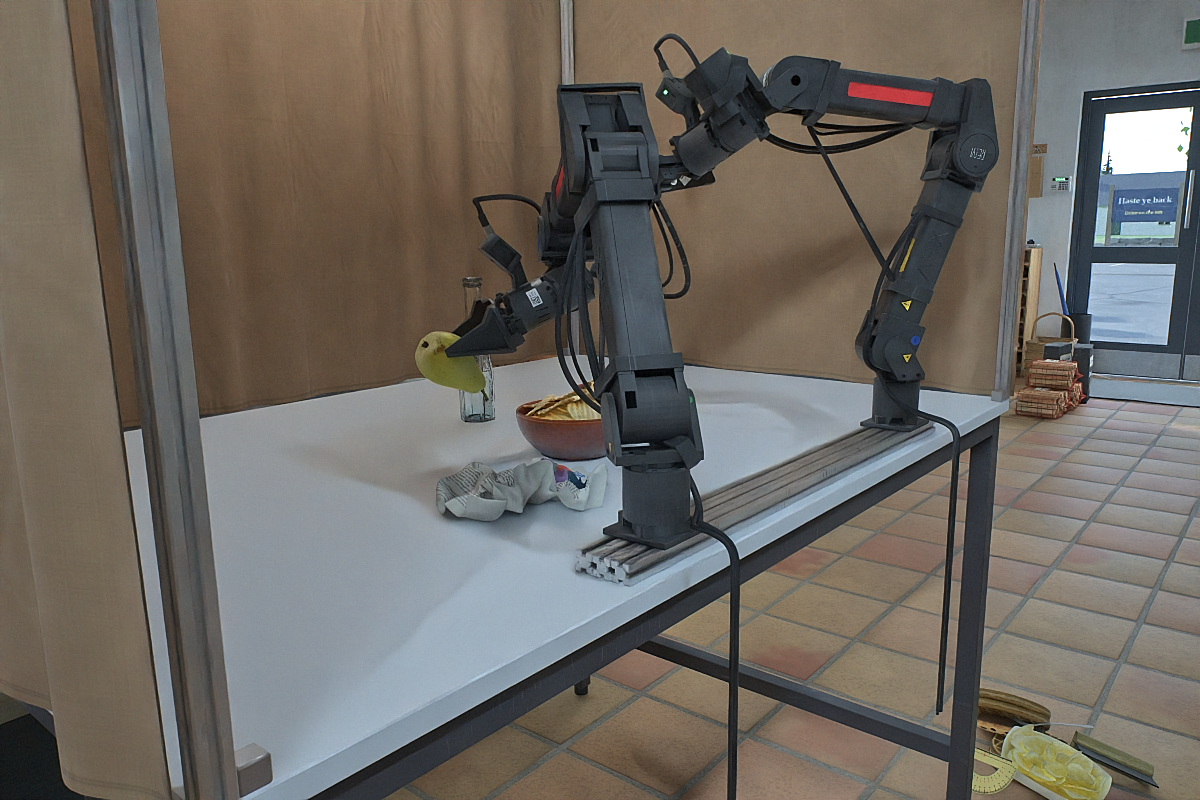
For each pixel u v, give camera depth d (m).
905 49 1.528
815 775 1.889
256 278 1.495
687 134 1.152
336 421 1.394
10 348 0.432
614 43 1.923
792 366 1.772
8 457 0.525
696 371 1.826
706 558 0.795
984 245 1.493
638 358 0.781
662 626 0.770
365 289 1.657
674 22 1.824
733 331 1.827
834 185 1.652
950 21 1.483
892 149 1.565
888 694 2.210
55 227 0.410
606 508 0.938
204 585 0.433
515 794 1.841
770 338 1.782
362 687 0.576
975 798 1.805
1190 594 2.773
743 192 1.767
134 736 0.454
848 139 1.614
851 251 1.639
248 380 1.516
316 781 0.497
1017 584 2.871
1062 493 3.829
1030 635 2.514
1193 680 2.258
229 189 1.453
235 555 0.817
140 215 0.391
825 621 2.625
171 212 0.401
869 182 1.593
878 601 2.758
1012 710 1.934
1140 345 6.569
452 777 1.902
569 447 1.110
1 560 0.546
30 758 1.588
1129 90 6.332
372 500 0.979
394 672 0.595
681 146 1.153
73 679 0.456
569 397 1.175
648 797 1.824
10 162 0.411
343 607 0.700
